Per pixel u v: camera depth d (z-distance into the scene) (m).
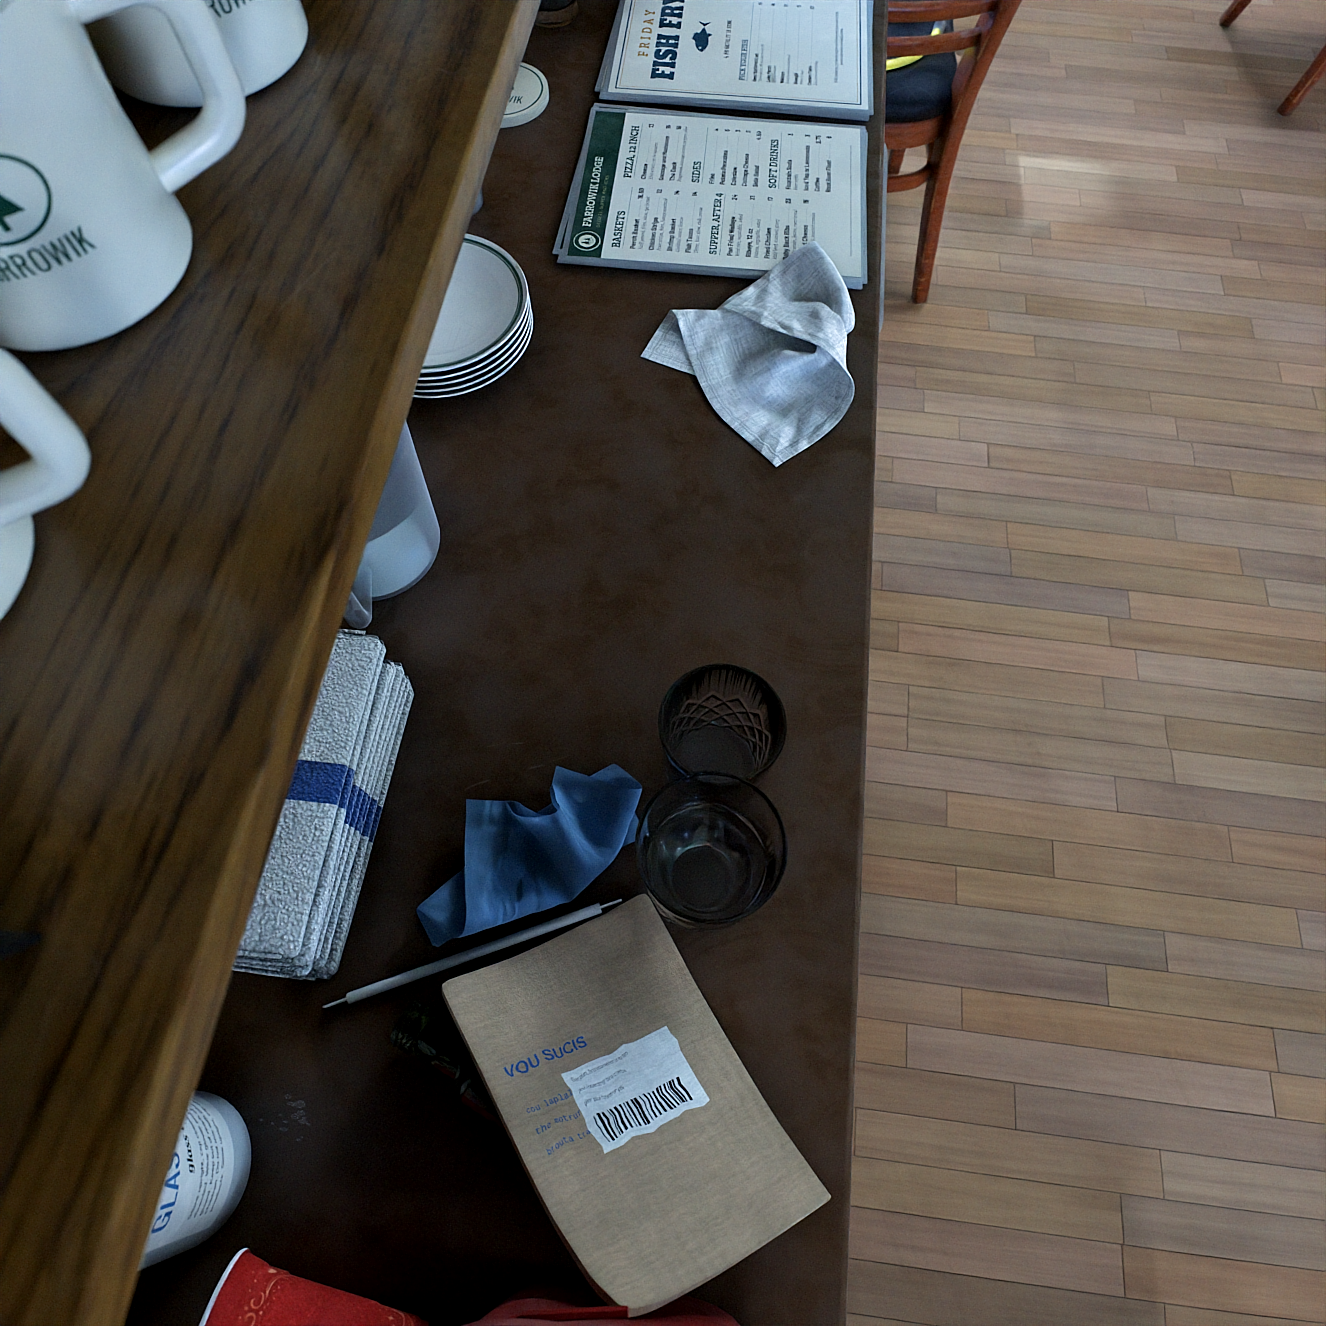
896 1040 1.381
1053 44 2.476
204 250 0.303
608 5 1.033
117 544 0.252
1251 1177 1.305
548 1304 0.421
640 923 0.588
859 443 0.763
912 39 1.517
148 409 0.273
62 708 0.231
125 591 0.246
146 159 0.274
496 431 0.765
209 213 0.310
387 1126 0.540
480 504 0.733
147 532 0.254
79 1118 0.191
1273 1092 1.353
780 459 0.753
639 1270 0.432
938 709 1.618
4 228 0.242
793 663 0.674
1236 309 2.049
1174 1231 1.275
